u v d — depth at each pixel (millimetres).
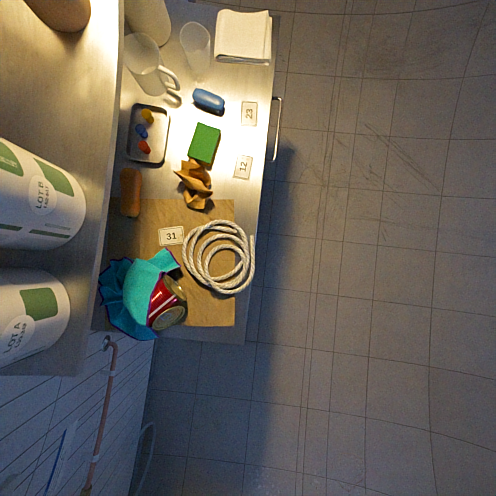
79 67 532
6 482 751
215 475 1687
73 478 1035
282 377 1709
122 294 875
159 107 888
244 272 860
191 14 921
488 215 1747
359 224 1750
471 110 1776
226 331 874
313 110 1785
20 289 428
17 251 517
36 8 509
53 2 495
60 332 500
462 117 1775
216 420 1700
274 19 919
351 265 1738
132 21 841
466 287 1727
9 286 416
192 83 912
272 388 1706
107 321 877
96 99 529
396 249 1741
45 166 447
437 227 1745
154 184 897
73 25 525
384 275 1734
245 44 893
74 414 949
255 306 1730
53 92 530
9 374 508
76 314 511
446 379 1704
